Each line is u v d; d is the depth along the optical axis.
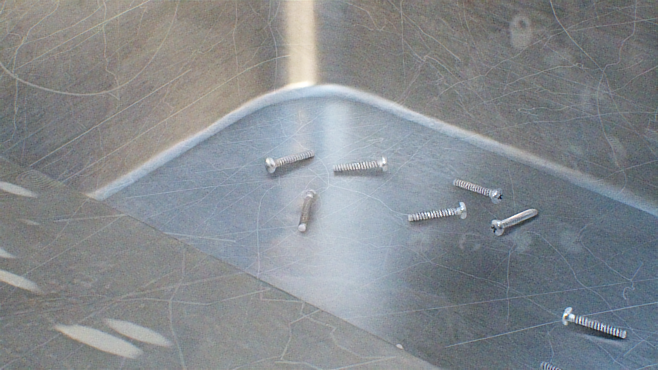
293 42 0.848
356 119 0.836
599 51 0.739
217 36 0.812
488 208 0.761
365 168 0.795
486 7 0.773
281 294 0.303
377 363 0.284
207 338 0.292
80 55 0.740
